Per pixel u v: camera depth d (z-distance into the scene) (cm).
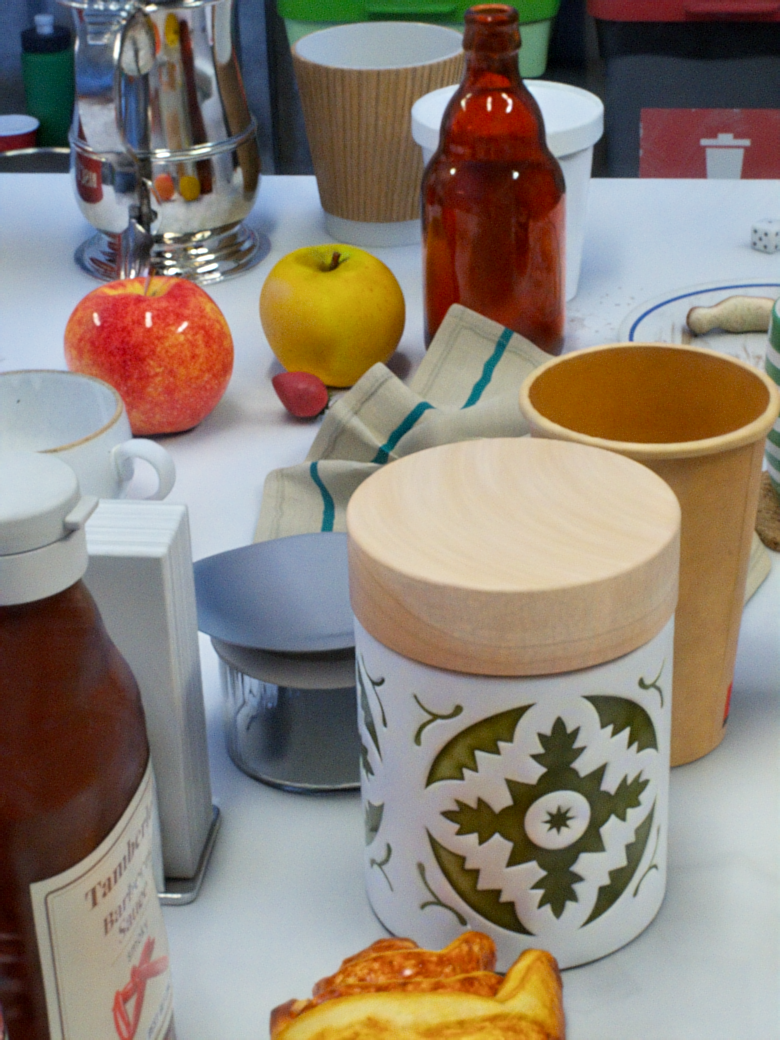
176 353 101.6
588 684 64.1
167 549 67.6
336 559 79.4
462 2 238.5
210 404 104.1
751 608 88.7
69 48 286.9
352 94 122.4
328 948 70.1
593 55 286.3
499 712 64.1
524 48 241.2
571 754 65.1
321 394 105.0
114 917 58.2
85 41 111.8
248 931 71.0
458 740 65.0
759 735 80.4
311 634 74.7
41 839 54.8
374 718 67.3
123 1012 59.5
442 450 70.3
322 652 74.4
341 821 76.3
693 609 75.1
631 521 65.5
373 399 101.5
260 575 78.4
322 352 107.1
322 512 97.1
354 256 109.1
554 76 274.5
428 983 62.3
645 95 243.4
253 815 76.8
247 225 129.0
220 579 77.9
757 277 116.5
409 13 239.9
